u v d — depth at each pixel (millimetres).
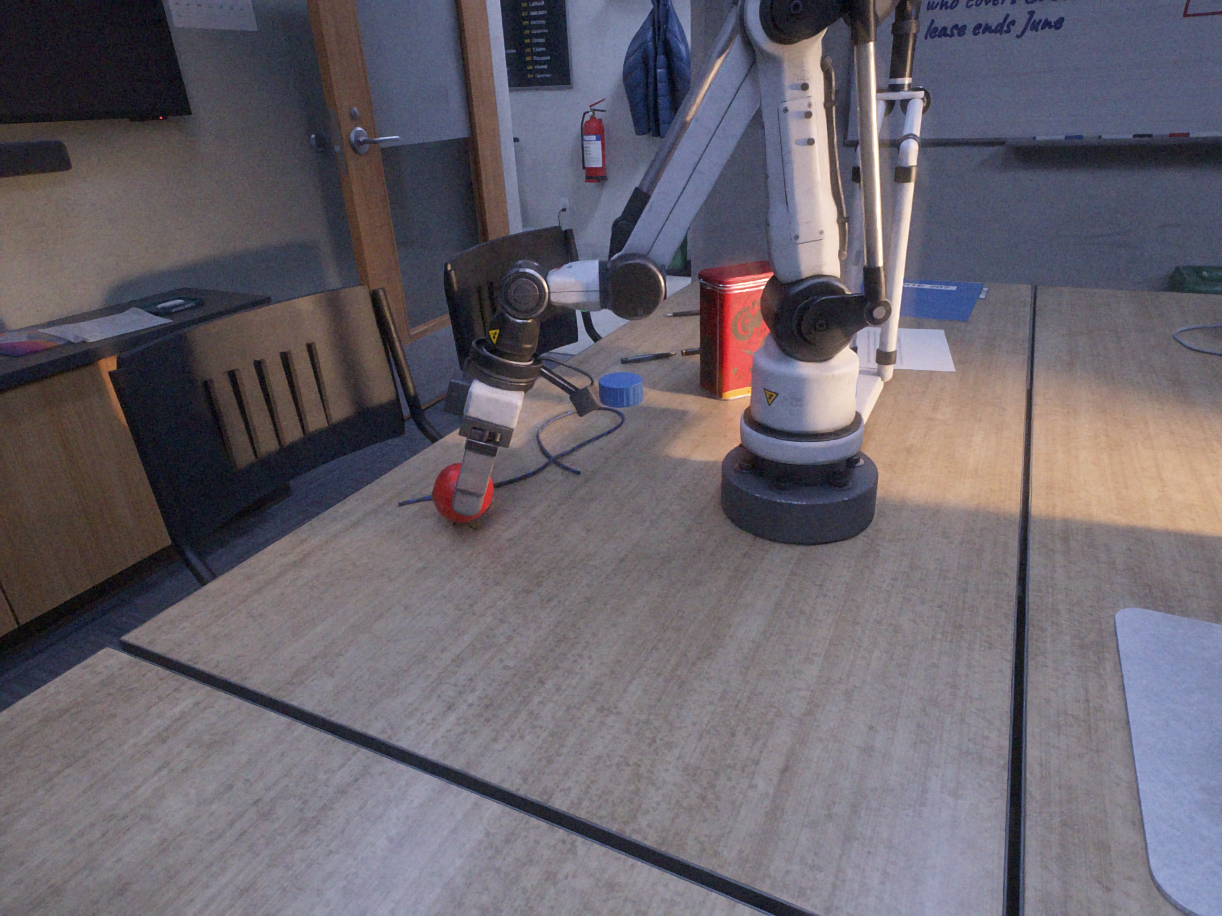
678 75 4698
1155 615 632
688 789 500
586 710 566
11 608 1732
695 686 584
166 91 2119
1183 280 2296
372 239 2698
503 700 579
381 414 1350
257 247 2527
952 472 877
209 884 456
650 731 545
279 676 614
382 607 690
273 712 579
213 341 1100
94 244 2085
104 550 1890
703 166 688
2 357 1736
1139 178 2411
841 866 448
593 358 1293
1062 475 860
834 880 441
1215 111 2265
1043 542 742
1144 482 839
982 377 1140
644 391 1145
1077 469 872
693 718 555
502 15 5265
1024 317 1401
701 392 1132
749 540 764
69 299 2050
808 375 710
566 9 5051
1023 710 551
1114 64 2320
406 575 734
